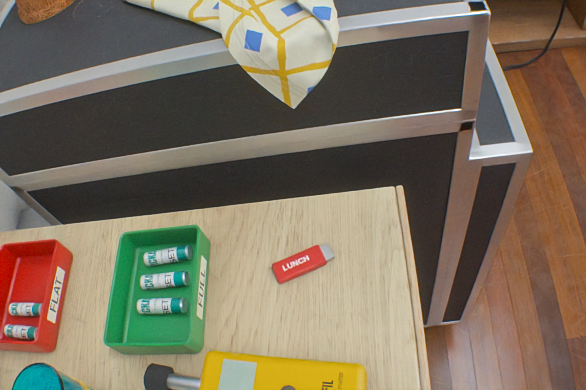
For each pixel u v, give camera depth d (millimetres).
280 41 358
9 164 508
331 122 458
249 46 367
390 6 370
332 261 448
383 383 378
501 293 1125
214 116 450
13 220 765
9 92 426
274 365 378
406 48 380
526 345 1042
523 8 1581
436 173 531
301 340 413
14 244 499
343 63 395
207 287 460
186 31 409
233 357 389
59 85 409
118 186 549
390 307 412
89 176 529
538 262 1143
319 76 378
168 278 454
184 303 442
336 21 361
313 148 490
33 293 496
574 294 1075
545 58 1498
